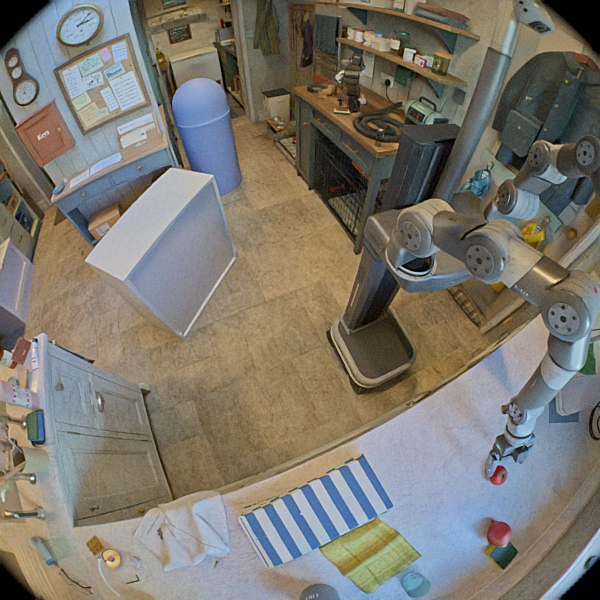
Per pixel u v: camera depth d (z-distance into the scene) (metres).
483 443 0.609
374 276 1.012
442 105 1.249
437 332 1.744
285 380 1.623
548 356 0.333
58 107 0.923
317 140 1.937
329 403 1.553
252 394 1.584
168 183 1.374
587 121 0.537
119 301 1.898
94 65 0.849
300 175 2.518
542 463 0.552
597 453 0.517
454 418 0.650
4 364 0.657
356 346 1.456
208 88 1.581
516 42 0.637
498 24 0.233
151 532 0.510
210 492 0.604
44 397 0.671
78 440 0.764
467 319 1.782
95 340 1.746
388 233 0.647
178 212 1.251
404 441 0.631
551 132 0.717
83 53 0.747
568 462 0.533
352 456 0.621
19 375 0.699
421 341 1.718
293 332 1.767
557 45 0.450
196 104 1.600
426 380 1.595
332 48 1.656
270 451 1.428
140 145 1.299
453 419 0.649
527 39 0.569
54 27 0.501
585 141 0.273
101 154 1.331
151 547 0.488
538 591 0.237
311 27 1.837
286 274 1.975
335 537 0.492
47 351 0.774
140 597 0.402
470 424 0.638
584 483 0.476
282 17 2.009
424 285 0.618
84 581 0.387
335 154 1.946
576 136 0.629
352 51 1.627
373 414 1.514
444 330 1.749
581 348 0.268
